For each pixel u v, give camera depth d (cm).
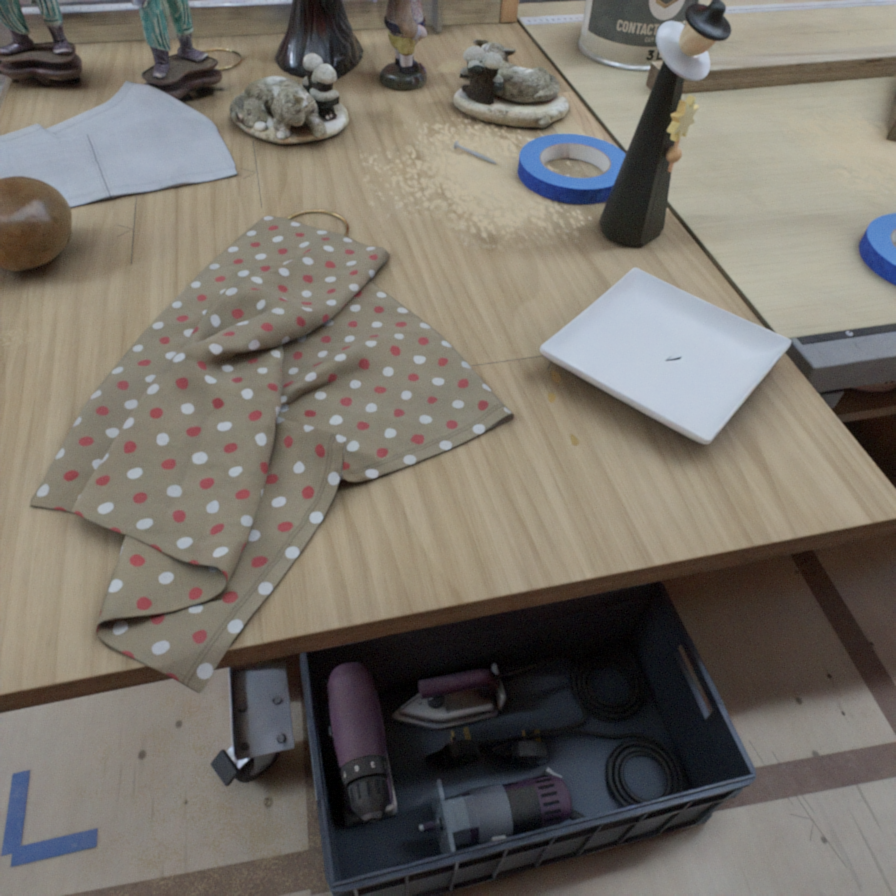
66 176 77.6
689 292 68.7
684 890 99.2
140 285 66.3
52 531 48.6
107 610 43.4
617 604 110.7
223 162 81.0
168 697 114.0
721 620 126.4
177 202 75.7
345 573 47.3
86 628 44.1
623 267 71.0
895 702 117.7
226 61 99.5
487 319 64.9
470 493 52.0
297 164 81.8
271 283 63.9
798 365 63.6
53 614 44.7
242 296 61.1
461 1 109.0
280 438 53.2
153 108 87.3
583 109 93.6
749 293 68.9
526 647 114.7
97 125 85.6
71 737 109.5
